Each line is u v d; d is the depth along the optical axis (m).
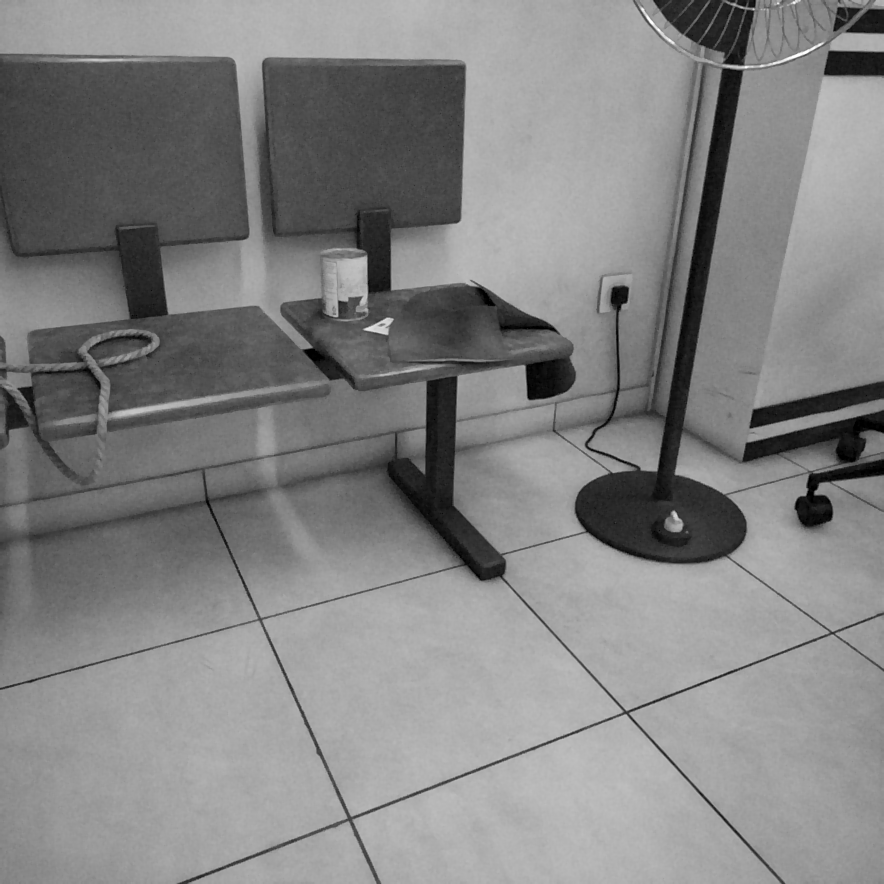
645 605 1.353
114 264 1.371
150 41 1.262
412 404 1.750
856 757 1.074
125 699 1.136
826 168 1.572
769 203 1.630
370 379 1.140
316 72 1.308
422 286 1.645
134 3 1.233
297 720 1.109
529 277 1.749
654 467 1.792
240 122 1.293
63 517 1.503
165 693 1.148
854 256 1.710
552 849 0.942
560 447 1.868
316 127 1.343
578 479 1.735
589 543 1.515
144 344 1.215
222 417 1.570
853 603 1.371
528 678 1.192
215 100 1.259
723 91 1.258
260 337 1.255
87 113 1.191
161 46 1.272
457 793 1.008
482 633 1.280
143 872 0.904
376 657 1.225
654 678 1.199
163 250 1.397
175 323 1.305
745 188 1.677
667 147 1.769
